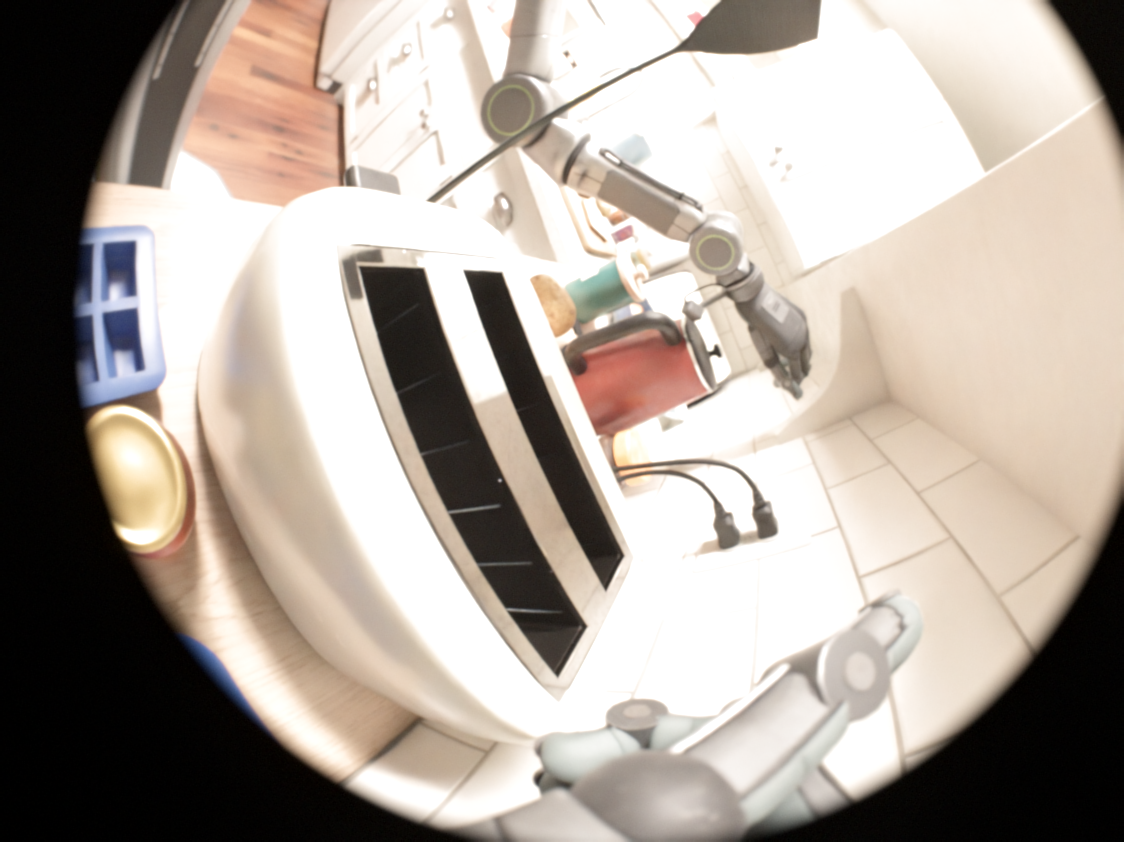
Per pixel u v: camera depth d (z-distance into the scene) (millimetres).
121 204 81
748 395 934
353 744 87
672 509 457
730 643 185
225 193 573
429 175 1024
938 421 298
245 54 762
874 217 856
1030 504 125
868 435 396
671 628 225
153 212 111
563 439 185
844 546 231
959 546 149
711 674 161
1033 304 120
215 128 674
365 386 93
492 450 131
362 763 78
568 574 134
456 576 90
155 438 61
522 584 135
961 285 200
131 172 219
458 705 69
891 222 839
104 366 58
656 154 1376
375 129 1140
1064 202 75
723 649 181
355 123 1199
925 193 798
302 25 1074
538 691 86
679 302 1115
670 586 285
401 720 131
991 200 134
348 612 74
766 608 206
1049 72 353
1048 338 111
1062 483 95
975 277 178
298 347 77
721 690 144
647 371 502
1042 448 120
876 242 339
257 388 77
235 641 77
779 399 765
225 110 709
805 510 315
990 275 159
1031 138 572
